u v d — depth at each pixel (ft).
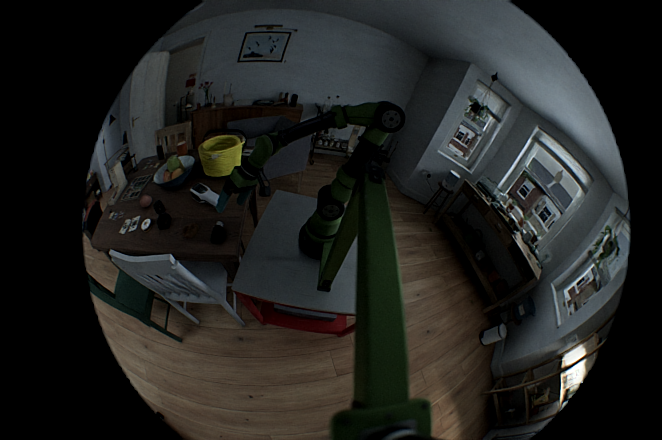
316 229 1.871
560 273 2.883
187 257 1.292
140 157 2.610
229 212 1.826
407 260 5.689
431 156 7.160
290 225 2.299
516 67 1.745
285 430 1.404
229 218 1.772
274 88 5.491
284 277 1.783
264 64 4.338
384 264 0.423
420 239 6.702
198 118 4.018
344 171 1.487
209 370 1.689
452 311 4.751
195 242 1.377
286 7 2.064
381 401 0.197
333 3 2.074
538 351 1.965
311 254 2.025
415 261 5.779
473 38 1.863
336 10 2.656
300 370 2.585
